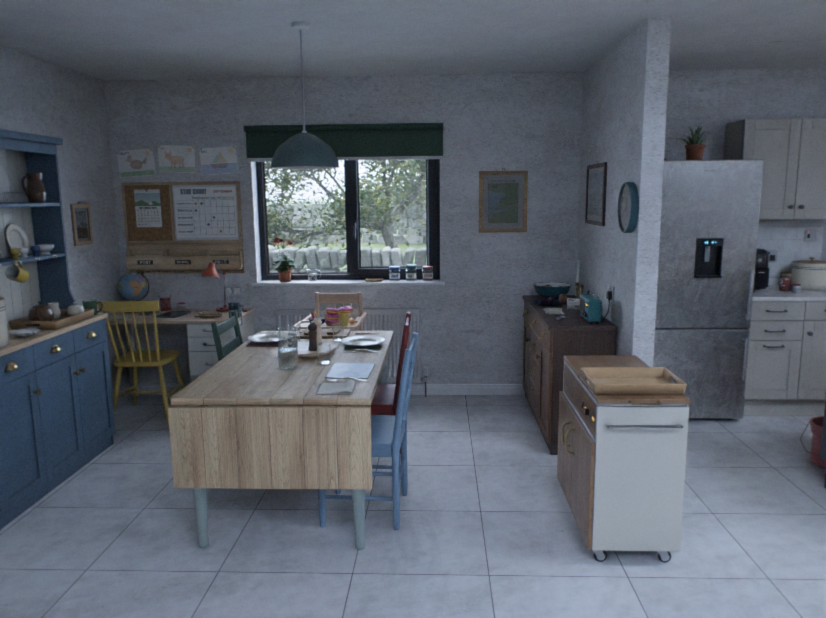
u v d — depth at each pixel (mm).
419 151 5220
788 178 4843
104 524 3407
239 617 2641
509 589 2809
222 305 5514
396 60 4587
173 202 5370
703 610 2655
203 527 3149
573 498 3262
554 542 3185
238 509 3555
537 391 4663
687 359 4715
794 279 5084
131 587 2853
